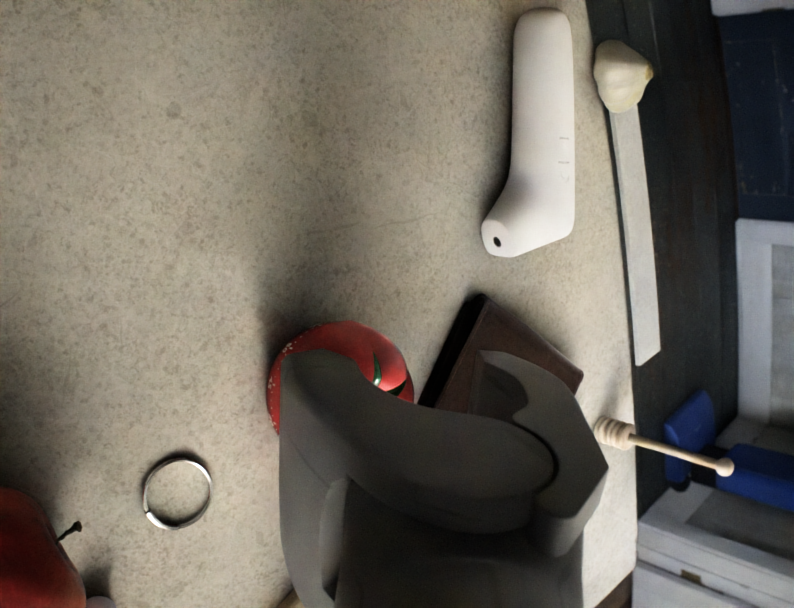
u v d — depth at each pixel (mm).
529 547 154
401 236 347
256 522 316
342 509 199
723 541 2200
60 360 250
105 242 255
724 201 2548
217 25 269
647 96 2103
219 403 297
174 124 266
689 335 2482
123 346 266
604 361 477
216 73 273
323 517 195
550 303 429
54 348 248
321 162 312
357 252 332
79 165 244
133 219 261
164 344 277
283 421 221
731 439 2782
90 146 246
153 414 278
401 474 161
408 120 339
